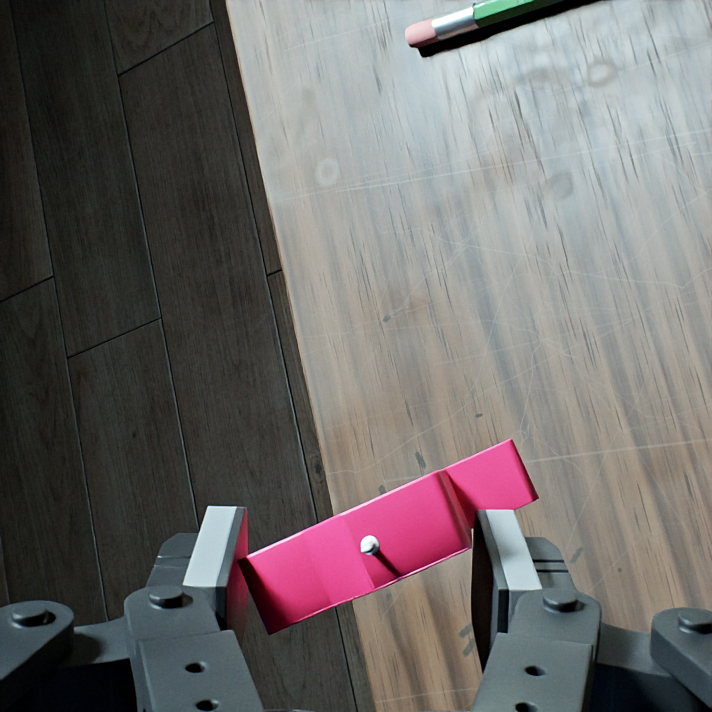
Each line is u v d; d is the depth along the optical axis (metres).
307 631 1.241
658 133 0.328
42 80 1.541
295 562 0.198
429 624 0.347
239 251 1.344
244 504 1.301
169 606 0.172
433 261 0.360
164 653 0.149
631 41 0.335
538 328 0.340
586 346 0.332
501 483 0.240
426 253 0.362
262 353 1.311
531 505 0.335
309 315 0.381
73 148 1.498
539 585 0.184
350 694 1.207
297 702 1.238
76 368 1.452
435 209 0.362
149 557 1.361
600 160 0.336
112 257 1.443
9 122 1.564
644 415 0.321
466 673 0.339
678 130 0.325
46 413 1.470
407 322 0.362
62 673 0.165
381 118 0.375
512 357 0.343
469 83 0.361
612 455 0.325
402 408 0.360
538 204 0.344
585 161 0.338
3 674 0.153
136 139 1.445
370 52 0.380
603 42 0.340
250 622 1.279
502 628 0.184
